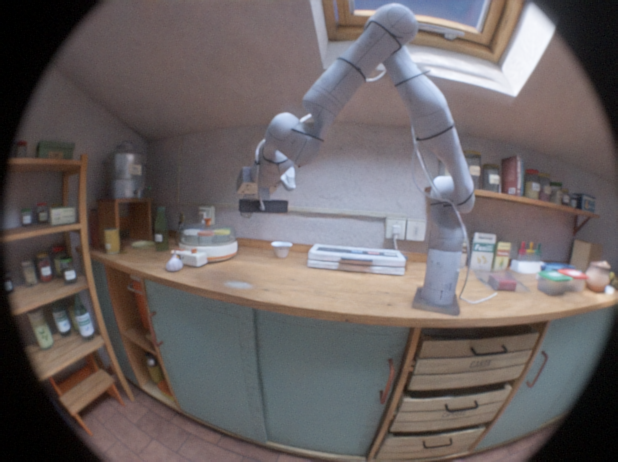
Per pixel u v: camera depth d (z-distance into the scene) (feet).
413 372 1.766
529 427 1.506
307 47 1.999
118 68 1.923
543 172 2.642
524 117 2.090
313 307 1.762
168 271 2.222
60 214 1.787
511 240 2.945
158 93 2.631
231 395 2.230
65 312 2.176
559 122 1.789
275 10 1.533
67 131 2.033
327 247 3.063
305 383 2.075
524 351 1.498
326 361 1.990
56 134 1.818
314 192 3.493
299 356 2.037
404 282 2.392
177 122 3.426
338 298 1.955
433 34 2.090
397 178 3.229
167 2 1.203
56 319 1.799
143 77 2.237
